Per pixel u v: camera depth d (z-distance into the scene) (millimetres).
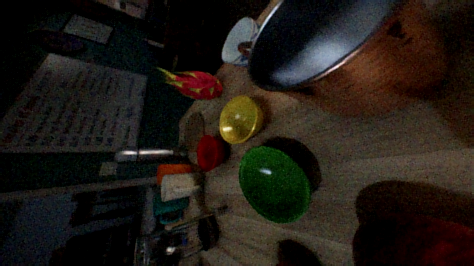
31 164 1138
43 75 1469
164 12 2508
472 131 88
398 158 111
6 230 2461
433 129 100
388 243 70
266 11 269
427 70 78
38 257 2518
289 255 171
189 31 2571
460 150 90
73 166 1254
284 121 203
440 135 97
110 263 2871
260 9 1771
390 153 115
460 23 96
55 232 2738
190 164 506
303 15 97
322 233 146
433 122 100
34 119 1269
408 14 51
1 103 1224
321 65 153
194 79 311
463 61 94
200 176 398
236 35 252
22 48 1505
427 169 99
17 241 2493
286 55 123
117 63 1991
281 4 88
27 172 1108
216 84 339
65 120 1376
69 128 1361
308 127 173
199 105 511
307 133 173
